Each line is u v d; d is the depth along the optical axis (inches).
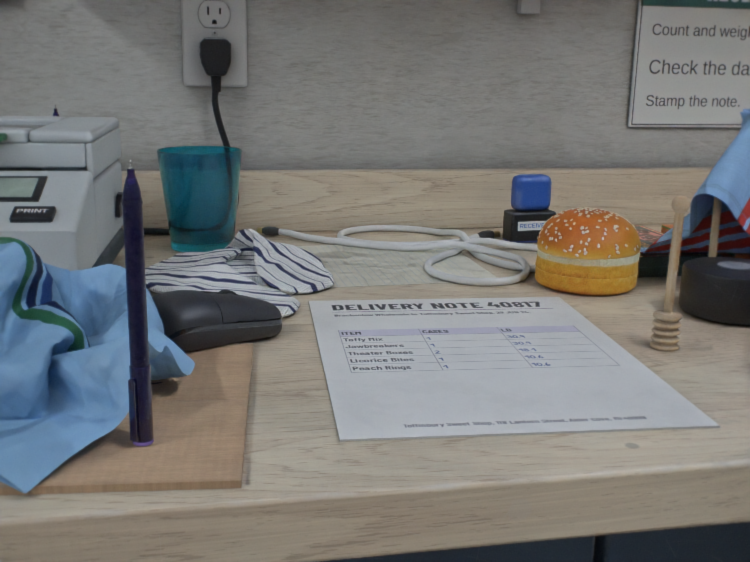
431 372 23.17
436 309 28.90
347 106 41.09
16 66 37.90
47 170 31.37
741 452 18.92
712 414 20.92
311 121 40.93
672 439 19.50
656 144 44.60
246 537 16.63
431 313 28.44
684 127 44.68
